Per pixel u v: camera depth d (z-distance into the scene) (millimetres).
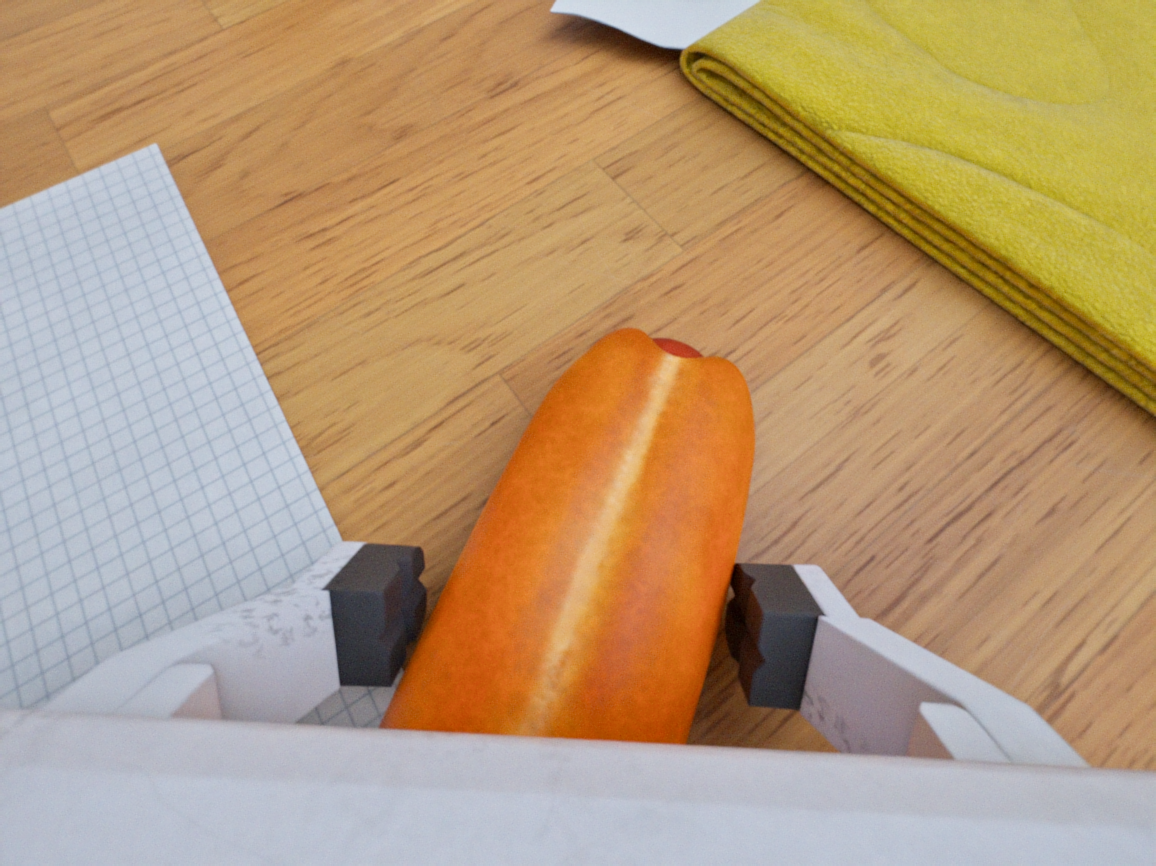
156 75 163
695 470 84
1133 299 113
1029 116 134
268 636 68
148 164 149
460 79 160
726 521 85
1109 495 110
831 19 147
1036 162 127
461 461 116
